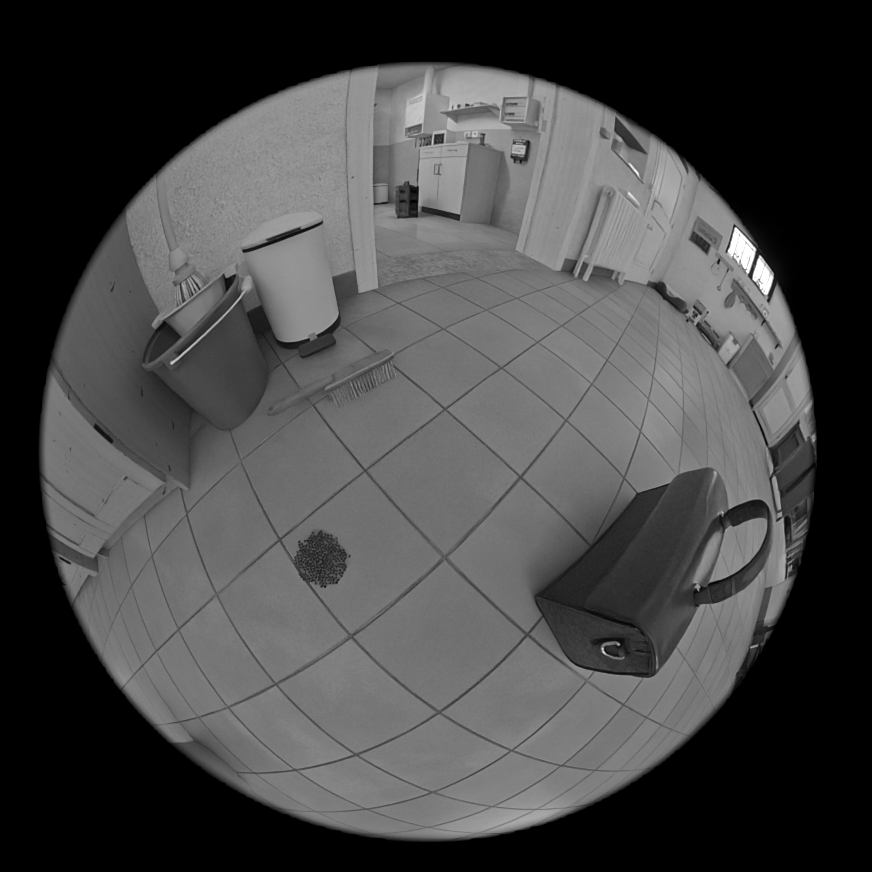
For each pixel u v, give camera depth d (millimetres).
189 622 236
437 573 350
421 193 1545
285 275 378
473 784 117
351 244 549
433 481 420
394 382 519
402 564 354
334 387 439
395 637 299
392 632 302
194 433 437
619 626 152
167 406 345
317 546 353
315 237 355
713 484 186
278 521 368
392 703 239
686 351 912
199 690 148
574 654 241
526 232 978
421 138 1056
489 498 411
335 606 314
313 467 419
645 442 493
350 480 414
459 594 336
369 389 507
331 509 387
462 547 371
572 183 513
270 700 201
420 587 339
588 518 397
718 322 1205
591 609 193
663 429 525
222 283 314
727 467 488
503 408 502
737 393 979
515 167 921
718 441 550
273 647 262
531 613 320
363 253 589
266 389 501
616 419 519
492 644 296
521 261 1020
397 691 252
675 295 1668
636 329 832
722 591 75
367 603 321
